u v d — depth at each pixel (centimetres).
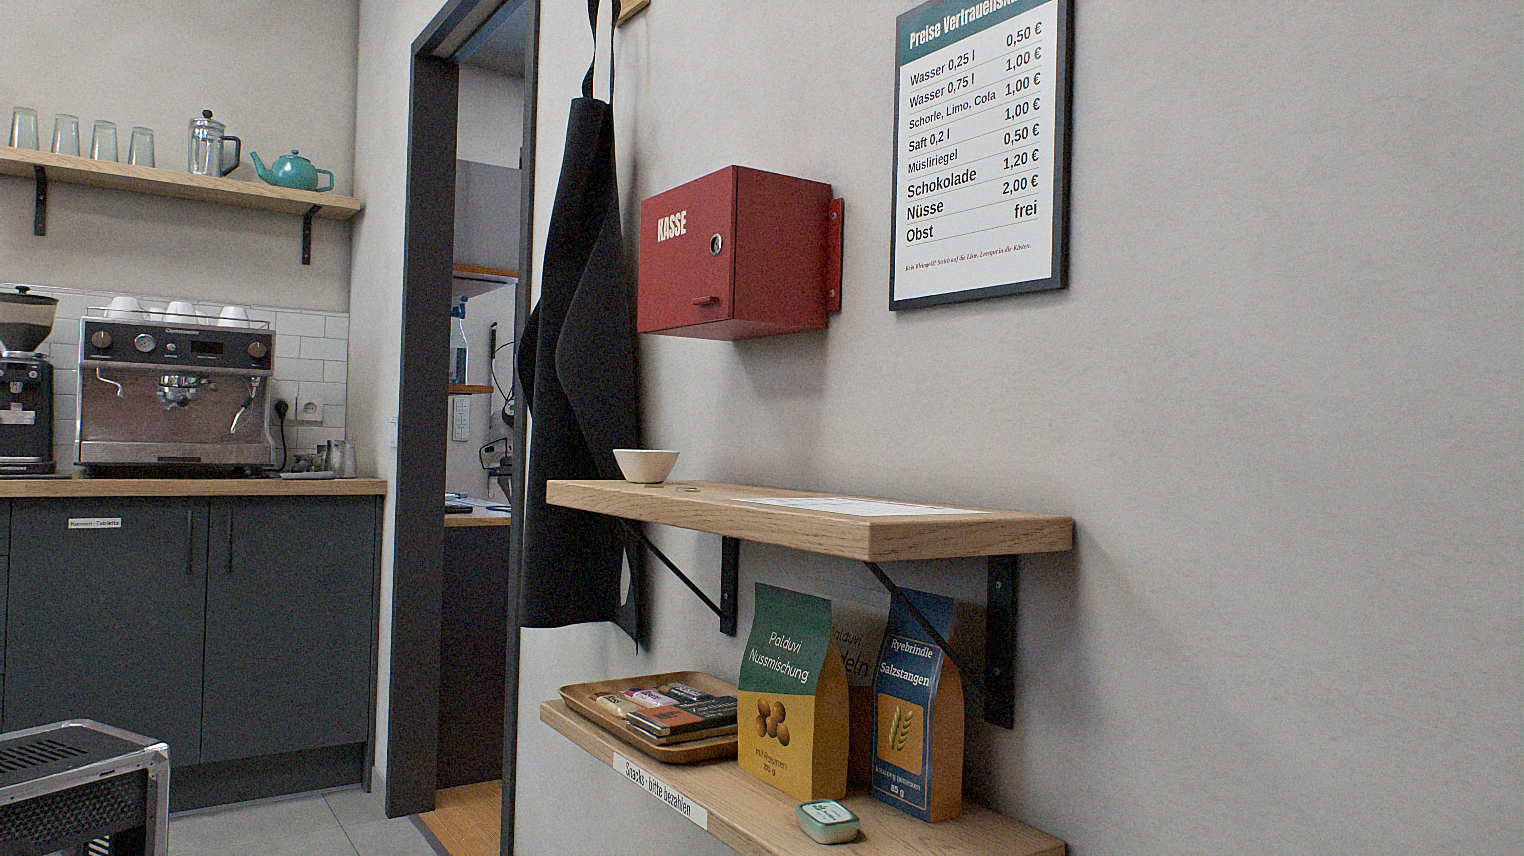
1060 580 88.3
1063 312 89.0
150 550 261.0
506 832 197.2
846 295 114.9
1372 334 67.4
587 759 169.6
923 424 103.6
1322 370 70.0
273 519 277.2
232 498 271.6
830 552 78.1
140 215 309.0
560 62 189.7
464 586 299.9
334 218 338.4
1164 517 80.0
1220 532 76.0
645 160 158.6
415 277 275.9
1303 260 71.4
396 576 273.8
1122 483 83.3
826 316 117.0
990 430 95.8
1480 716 61.5
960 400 99.2
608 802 162.4
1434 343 64.2
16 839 165.1
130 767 169.7
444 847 254.6
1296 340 71.6
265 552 276.1
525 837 192.0
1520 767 59.7
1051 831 88.3
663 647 148.6
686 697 124.4
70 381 298.5
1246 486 74.4
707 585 138.6
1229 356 75.8
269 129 328.9
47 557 248.9
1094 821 84.6
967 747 97.0
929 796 89.6
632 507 106.8
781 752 96.8
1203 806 76.4
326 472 284.3
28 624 246.8
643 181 159.0
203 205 318.4
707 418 140.1
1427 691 63.9
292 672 280.0
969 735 96.8
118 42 305.7
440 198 279.6
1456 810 62.4
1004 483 94.1
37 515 247.7
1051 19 89.8
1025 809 90.8
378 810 278.3
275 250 330.0
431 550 278.5
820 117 120.2
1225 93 76.8
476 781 302.1
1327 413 69.7
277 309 329.6
